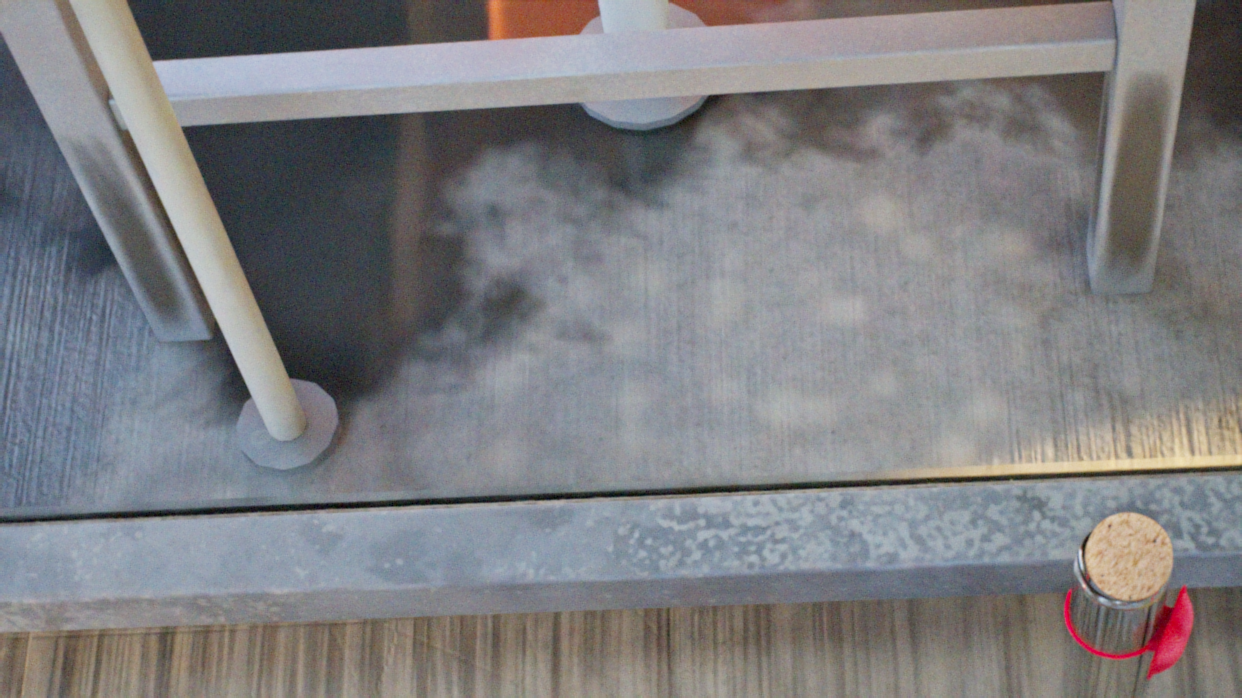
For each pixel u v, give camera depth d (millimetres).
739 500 683
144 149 1370
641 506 685
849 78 1457
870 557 669
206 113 1495
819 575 672
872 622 683
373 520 693
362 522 693
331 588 684
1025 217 1689
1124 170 1524
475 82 1466
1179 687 664
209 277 1481
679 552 677
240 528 697
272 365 1579
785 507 680
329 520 694
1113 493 670
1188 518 664
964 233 1688
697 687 680
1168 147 1504
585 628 693
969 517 672
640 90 1470
